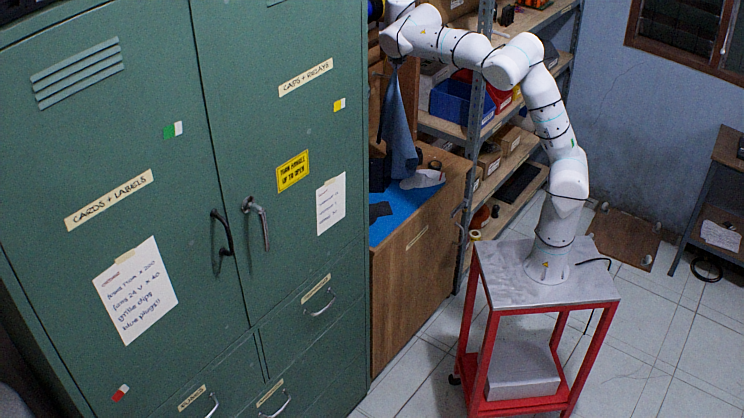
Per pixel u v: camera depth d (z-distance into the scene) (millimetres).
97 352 1137
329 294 1866
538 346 2335
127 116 988
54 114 861
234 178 1292
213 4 1041
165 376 1350
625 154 3326
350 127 1591
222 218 1267
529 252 2000
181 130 1108
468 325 2297
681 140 3045
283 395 1878
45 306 985
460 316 2888
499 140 2985
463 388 2328
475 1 2549
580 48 3149
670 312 2880
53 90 840
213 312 1414
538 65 1558
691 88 2849
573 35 3099
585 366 2067
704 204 3097
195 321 1370
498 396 2232
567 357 2680
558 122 1615
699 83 2803
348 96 1525
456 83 2571
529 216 3493
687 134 3002
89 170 964
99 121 942
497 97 2693
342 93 1498
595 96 3253
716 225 2907
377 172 2199
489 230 3197
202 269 1321
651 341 2736
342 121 1548
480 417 2232
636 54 2954
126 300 1156
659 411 2420
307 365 1934
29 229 901
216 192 1262
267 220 1452
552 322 2849
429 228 2355
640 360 2649
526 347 2333
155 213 1137
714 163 2590
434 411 2469
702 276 3061
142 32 940
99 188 998
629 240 3295
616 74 3095
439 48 1624
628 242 3282
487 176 2882
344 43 1418
